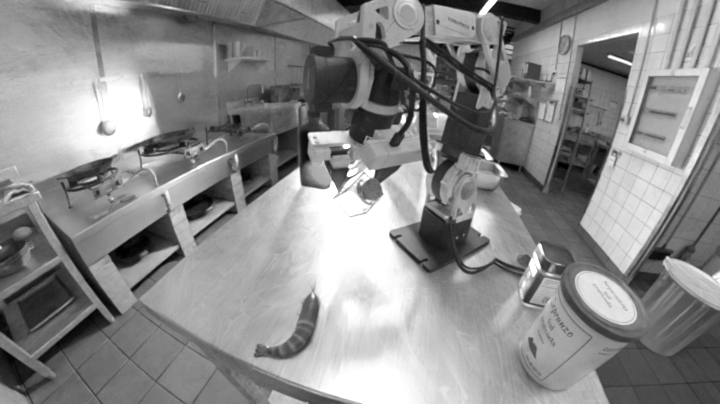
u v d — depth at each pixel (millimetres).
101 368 704
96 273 864
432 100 195
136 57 1320
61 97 872
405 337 277
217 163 1765
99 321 923
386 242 458
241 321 282
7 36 494
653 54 969
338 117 4468
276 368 230
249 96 2951
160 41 1477
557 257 272
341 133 316
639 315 133
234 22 2138
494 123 238
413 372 233
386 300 333
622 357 796
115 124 1290
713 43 524
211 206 1887
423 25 219
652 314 801
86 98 1038
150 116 1594
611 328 129
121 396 633
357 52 218
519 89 3895
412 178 754
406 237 458
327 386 217
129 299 1070
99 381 649
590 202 1858
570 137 3887
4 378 405
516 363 226
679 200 874
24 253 566
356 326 292
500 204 618
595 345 141
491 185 678
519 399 185
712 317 510
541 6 2528
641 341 830
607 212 1585
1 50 490
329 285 356
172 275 335
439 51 241
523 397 186
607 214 1584
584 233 1899
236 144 2135
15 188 507
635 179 1264
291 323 290
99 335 849
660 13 826
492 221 535
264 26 2647
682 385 544
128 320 994
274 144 2510
